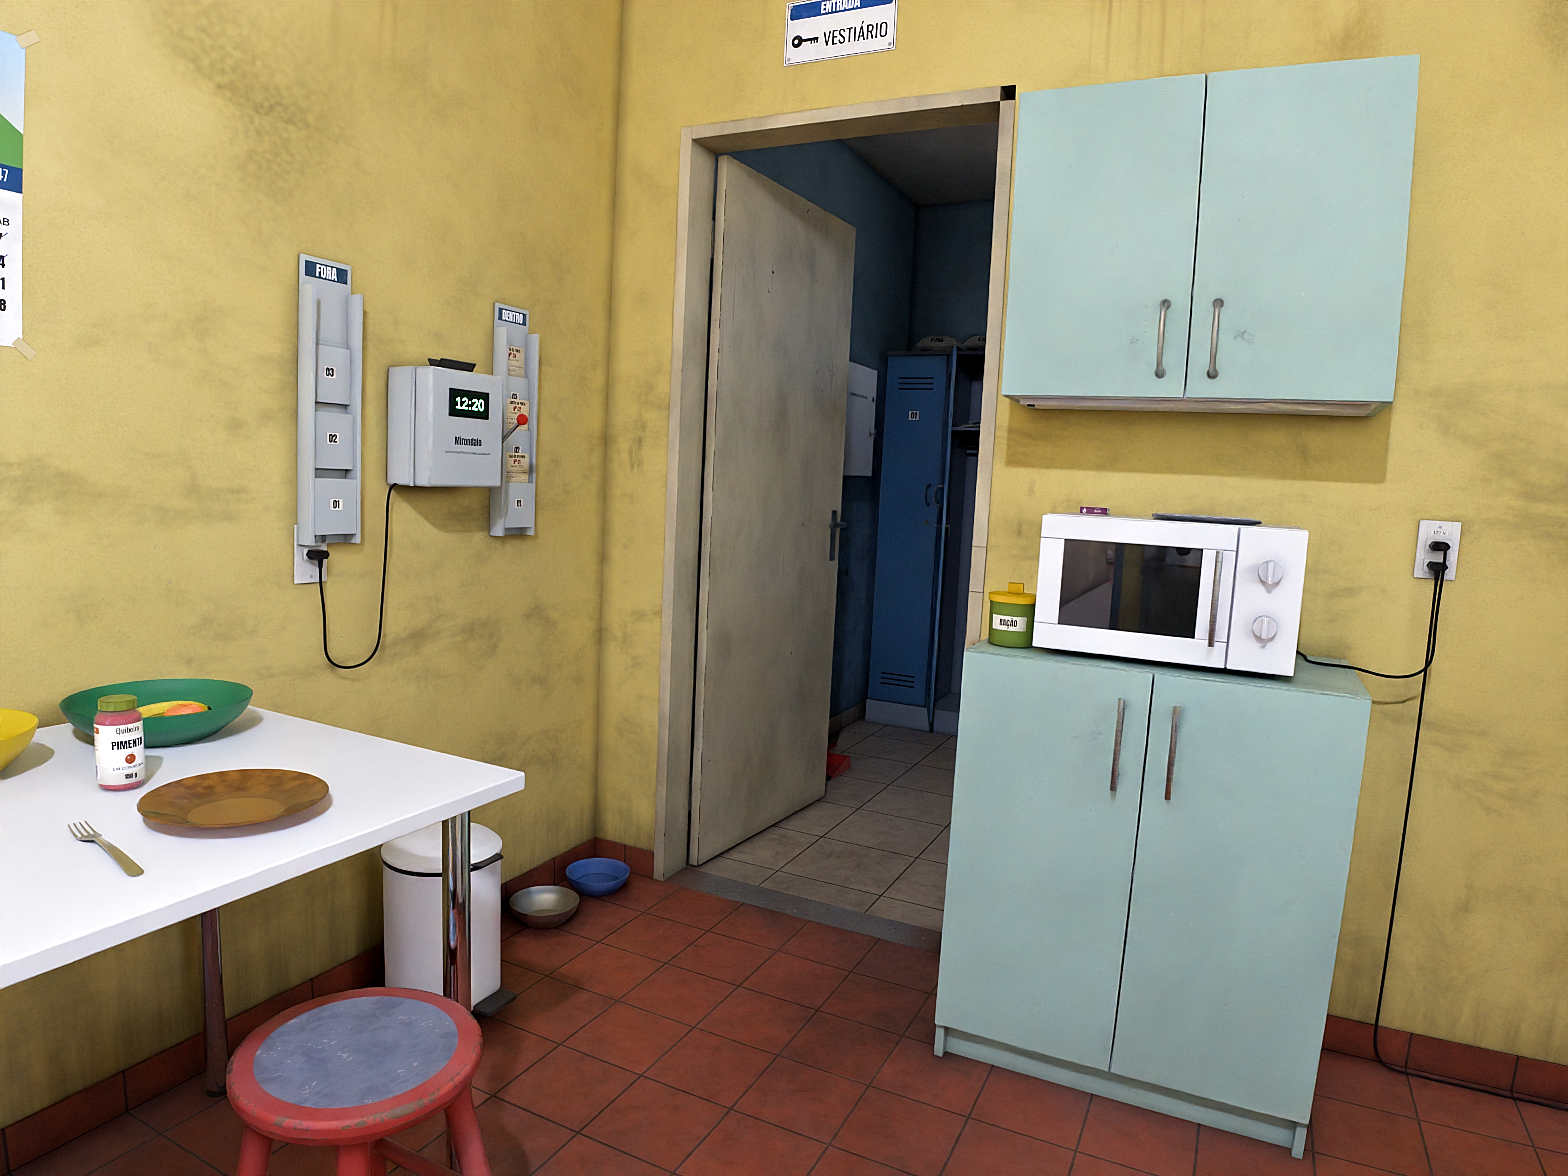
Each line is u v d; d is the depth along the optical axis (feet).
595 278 8.572
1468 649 6.058
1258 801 5.356
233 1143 5.148
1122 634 5.792
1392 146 5.202
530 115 7.609
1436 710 6.167
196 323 5.348
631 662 9.030
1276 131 5.460
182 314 5.268
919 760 13.504
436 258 6.902
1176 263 5.770
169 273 5.174
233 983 5.927
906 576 15.103
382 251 6.466
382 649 6.811
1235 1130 5.670
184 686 5.166
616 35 8.472
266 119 5.585
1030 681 5.889
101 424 4.933
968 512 15.949
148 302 5.088
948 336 15.898
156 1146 5.060
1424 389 6.056
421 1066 3.693
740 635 9.656
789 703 10.692
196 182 5.249
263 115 5.565
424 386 6.457
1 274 4.420
